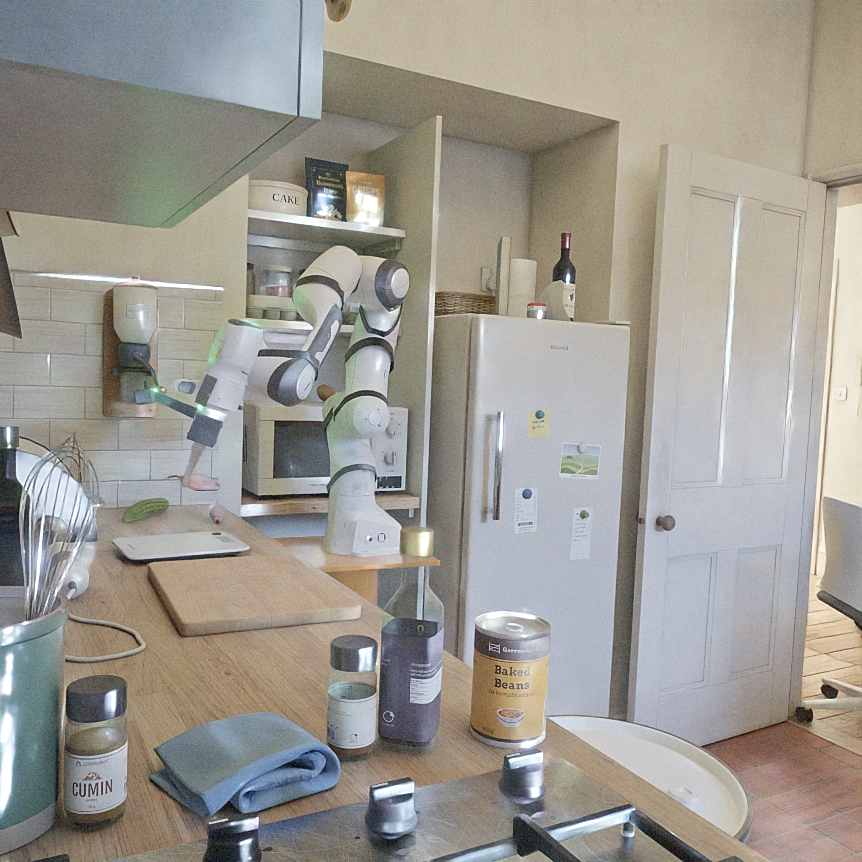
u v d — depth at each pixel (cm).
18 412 184.8
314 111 61.7
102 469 194.3
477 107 252.9
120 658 96.3
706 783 115.6
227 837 54.5
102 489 194.7
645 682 265.5
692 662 278.6
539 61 244.2
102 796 60.4
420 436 239.1
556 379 236.5
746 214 272.6
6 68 53.4
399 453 240.9
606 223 266.0
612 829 62.6
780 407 292.2
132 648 99.8
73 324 188.8
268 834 60.0
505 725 76.7
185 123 63.8
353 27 215.8
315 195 252.4
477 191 292.7
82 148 72.5
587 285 274.5
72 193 92.2
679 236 256.9
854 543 299.4
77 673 91.1
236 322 158.1
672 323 258.4
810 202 289.7
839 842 227.5
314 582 126.7
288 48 60.2
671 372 260.0
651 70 264.9
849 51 286.4
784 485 295.3
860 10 282.7
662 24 265.5
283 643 103.9
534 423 234.0
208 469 206.3
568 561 244.2
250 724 73.1
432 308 235.0
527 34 241.5
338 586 132.5
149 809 63.9
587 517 244.0
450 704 86.7
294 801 65.9
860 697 306.5
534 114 257.4
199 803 63.6
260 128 64.3
